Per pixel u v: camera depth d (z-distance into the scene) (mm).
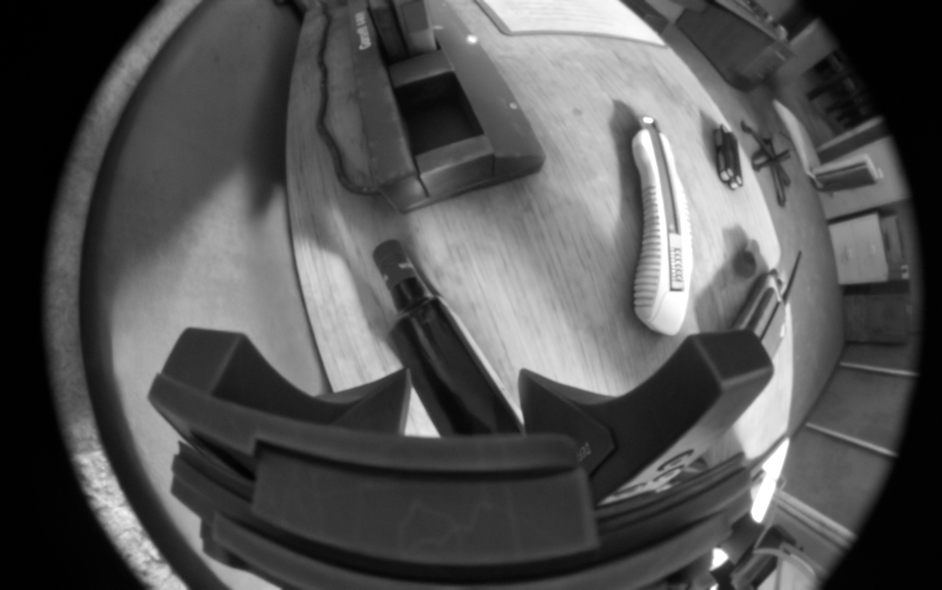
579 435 69
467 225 198
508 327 197
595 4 198
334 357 197
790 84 1007
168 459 50
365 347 197
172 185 86
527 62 201
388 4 93
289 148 201
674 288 184
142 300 62
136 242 56
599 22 197
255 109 188
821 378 952
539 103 200
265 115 211
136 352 52
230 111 142
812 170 494
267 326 191
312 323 198
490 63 176
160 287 79
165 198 80
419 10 104
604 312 197
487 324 197
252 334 169
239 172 173
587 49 201
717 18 557
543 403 101
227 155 151
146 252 66
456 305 197
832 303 961
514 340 197
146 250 66
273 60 204
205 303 123
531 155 169
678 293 177
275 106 233
